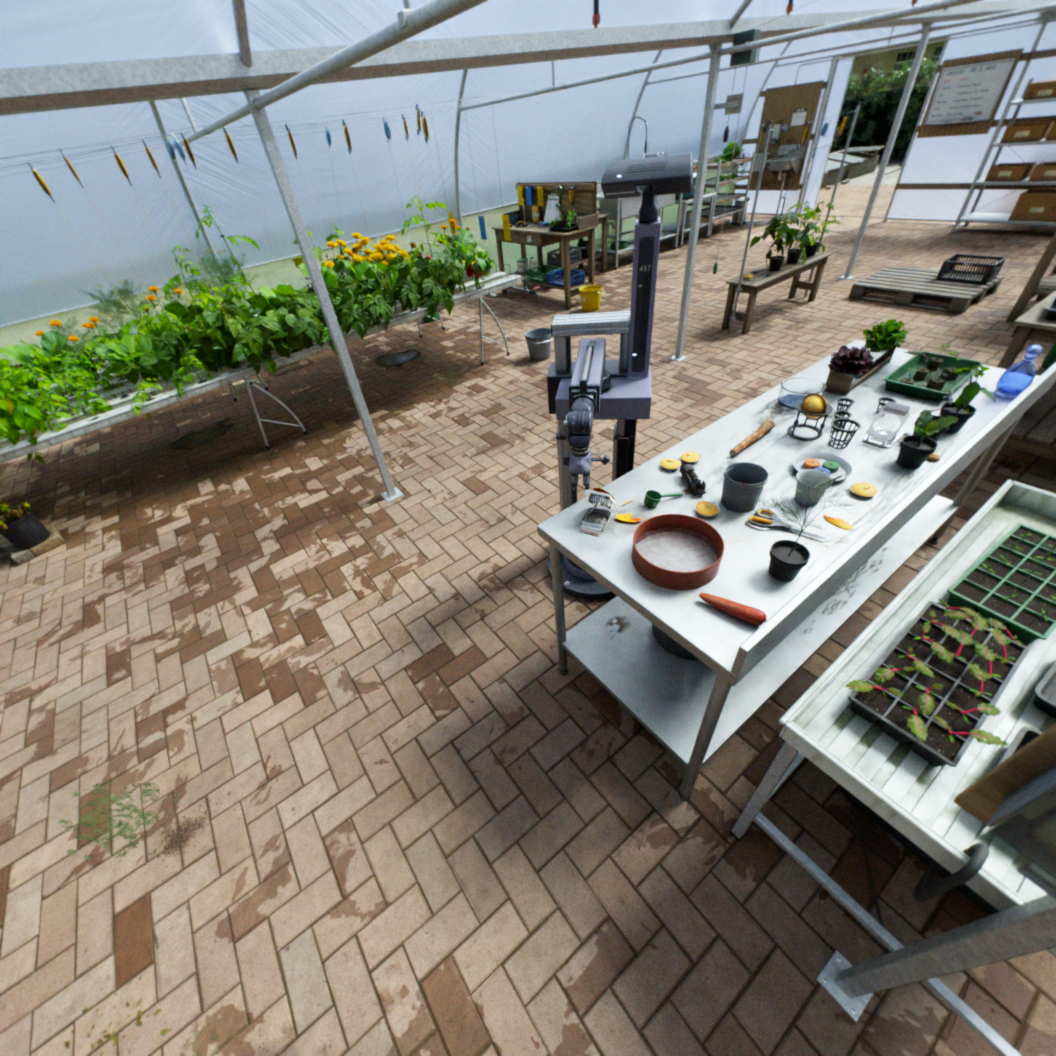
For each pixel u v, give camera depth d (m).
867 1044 1.173
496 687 2.037
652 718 1.610
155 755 1.988
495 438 3.658
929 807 0.929
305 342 3.548
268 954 1.444
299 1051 1.279
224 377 3.368
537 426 3.722
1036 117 5.668
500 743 1.851
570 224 5.350
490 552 2.686
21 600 2.867
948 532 2.392
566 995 1.302
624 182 1.376
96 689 2.287
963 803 0.681
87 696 2.262
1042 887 0.566
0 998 1.441
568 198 5.605
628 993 1.288
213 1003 1.376
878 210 7.861
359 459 3.665
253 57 1.794
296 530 3.072
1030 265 5.095
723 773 1.674
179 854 1.688
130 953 1.487
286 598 2.603
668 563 1.319
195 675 2.278
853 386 1.886
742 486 1.373
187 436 4.363
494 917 1.447
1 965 1.503
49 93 1.561
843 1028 1.196
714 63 3.070
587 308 5.650
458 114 5.226
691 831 1.554
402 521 3.002
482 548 2.719
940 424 1.426
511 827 1.625
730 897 1.416
